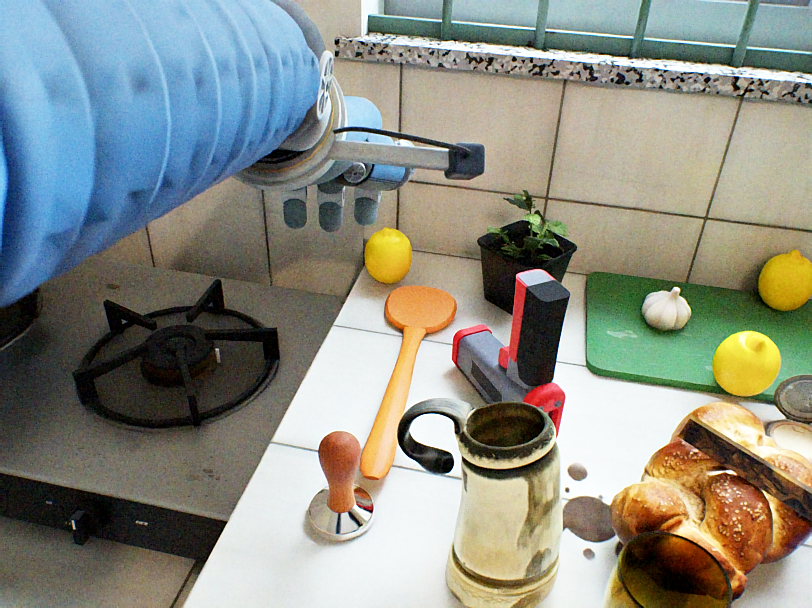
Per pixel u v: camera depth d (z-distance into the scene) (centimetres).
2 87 11.1
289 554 60.0
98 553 75.5
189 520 70.3
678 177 88.7
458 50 84.4
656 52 83.8
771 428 73.3
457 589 56.5
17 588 71.9
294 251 107.9
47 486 72.7
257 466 68.0
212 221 108.2
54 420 77.7
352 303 90.4
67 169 13.4
